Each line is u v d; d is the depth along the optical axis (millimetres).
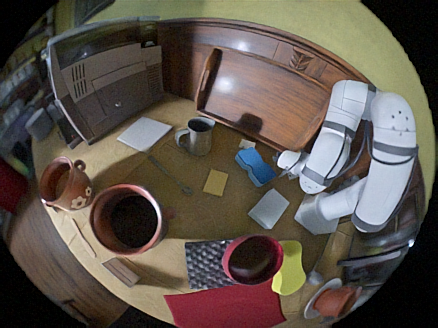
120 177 350
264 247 221
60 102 203
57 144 371
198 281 186
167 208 213
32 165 726
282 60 329
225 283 181
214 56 396
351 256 176
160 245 256
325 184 204
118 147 415
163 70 612
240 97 479
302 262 234
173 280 199
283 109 425
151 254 236
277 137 498
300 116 406
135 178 357
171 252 249
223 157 446
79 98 256
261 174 380
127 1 247
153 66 433
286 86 372
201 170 405
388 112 51
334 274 170
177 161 414
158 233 168
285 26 233
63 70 154
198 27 348
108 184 328
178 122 528
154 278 194
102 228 167
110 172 353
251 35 305
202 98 532
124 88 391
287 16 194
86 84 250
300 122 418
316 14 125
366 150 326
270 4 177
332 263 207
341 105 156
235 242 200
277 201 335
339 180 446
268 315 111
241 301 164
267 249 216
